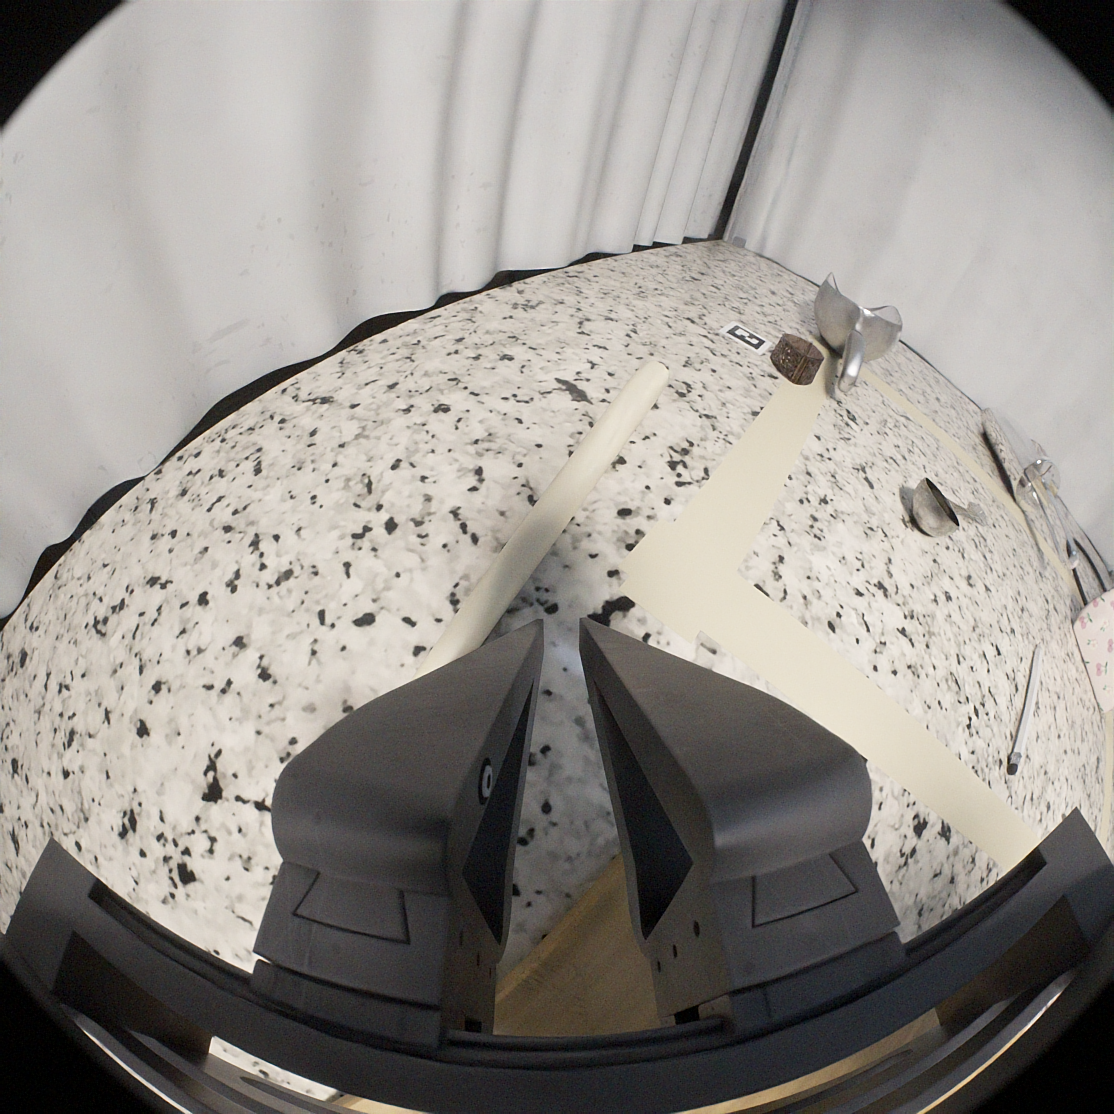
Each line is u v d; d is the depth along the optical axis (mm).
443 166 220
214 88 71
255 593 156
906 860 122
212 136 95
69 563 134
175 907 73
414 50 127
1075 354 294
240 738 123
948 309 457
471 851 60
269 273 188
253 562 164
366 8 83
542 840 126
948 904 103
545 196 313
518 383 258
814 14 203
